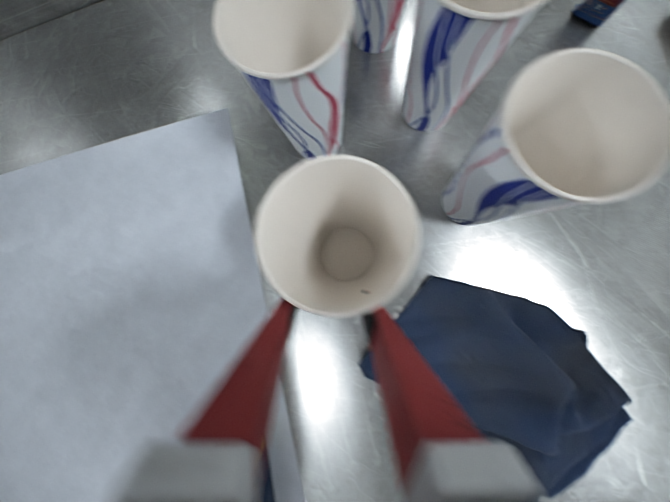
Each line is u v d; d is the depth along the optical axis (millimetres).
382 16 230
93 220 276
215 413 65
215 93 283
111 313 262
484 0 179
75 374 257
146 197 274
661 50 253
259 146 272
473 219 213
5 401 259
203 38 293
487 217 194
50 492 245
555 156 175
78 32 308
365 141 264
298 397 239
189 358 250
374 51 272
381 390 103
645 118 124
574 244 237
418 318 236
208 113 281
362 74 273
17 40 314
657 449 212
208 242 263
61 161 288
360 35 258
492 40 146
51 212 281
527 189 129
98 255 270
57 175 286
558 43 261
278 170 267
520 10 127
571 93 143
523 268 238
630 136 131
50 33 311
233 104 280
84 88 297
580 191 151
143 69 294
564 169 170
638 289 228
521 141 188
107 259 269
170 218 269
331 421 234
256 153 271
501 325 209
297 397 239
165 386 249
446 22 142
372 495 225
